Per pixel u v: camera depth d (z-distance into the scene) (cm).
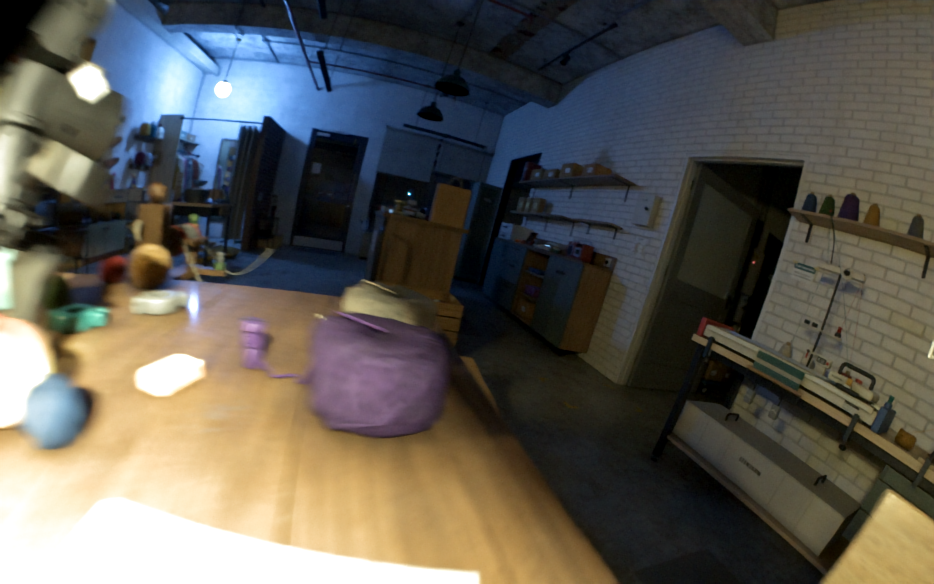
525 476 27.5
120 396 19.0
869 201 130.9
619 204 327.7
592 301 337.3
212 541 13.6
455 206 260.6
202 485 16.3
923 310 110.1
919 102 89.1
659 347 318.8
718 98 216.7
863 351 140.4
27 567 6.2
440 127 609.5
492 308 483.8
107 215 254.4
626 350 310.6
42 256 12.7
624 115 320.4
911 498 79.6
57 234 160.8
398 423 25.3
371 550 17.3
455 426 31.6
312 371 25.2
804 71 148.8
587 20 263.8
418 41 347.7
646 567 121.1
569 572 19.6
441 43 358.7
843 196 144.7
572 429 213.2
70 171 9.6
